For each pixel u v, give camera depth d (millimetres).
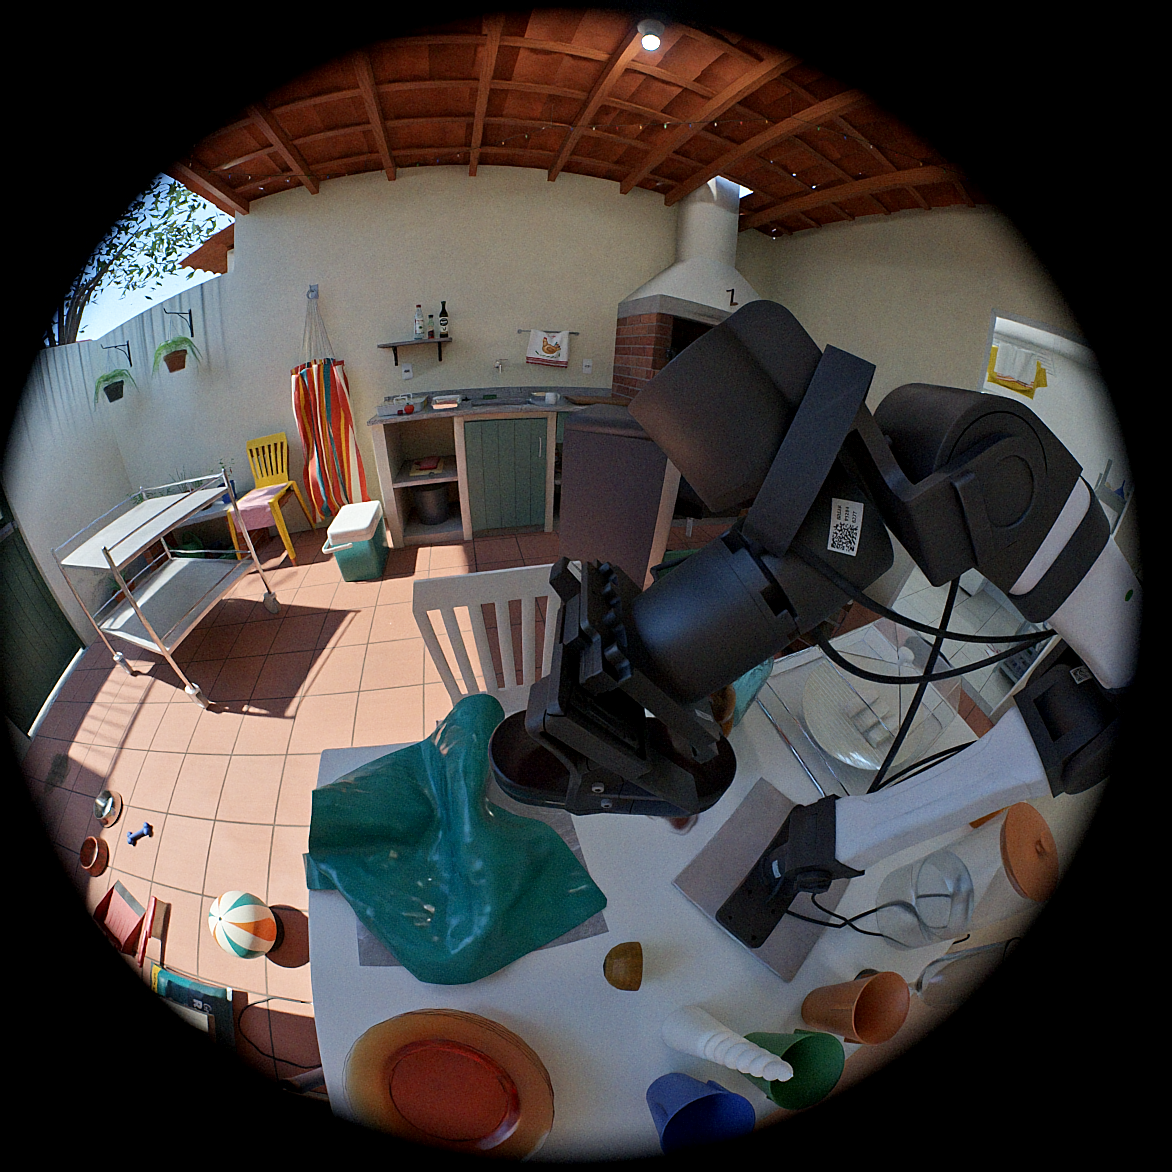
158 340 1158
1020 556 60
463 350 2143
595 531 1059
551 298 2065
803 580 110
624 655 117
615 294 2134
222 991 270
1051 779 68
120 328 893
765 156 953
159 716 977
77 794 459
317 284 1517
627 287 2114
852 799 223
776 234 1888
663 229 1847
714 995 199
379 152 957
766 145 787
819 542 106
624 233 1837
